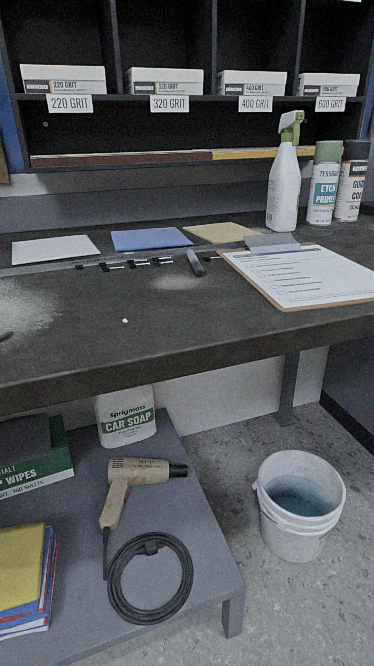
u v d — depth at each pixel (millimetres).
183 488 1067
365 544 1136
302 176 1215
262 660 891
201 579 849
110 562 879
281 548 1075
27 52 846
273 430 1576
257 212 1163
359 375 1436
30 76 731
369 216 1258
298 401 1702
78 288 613
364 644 915
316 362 1628
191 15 878
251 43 988
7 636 751
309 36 1028
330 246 807
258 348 471
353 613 974
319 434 1550
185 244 825
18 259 742
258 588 1032
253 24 971
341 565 1082
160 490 1063
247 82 865
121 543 927
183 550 909
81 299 572
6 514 1005
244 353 467
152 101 813
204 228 964
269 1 917
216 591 826
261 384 1575
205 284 619
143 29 898
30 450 1002
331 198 951
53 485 1085
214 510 1248
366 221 1019
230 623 893
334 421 1618
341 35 1005
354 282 600
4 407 390
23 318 516
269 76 875
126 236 898
